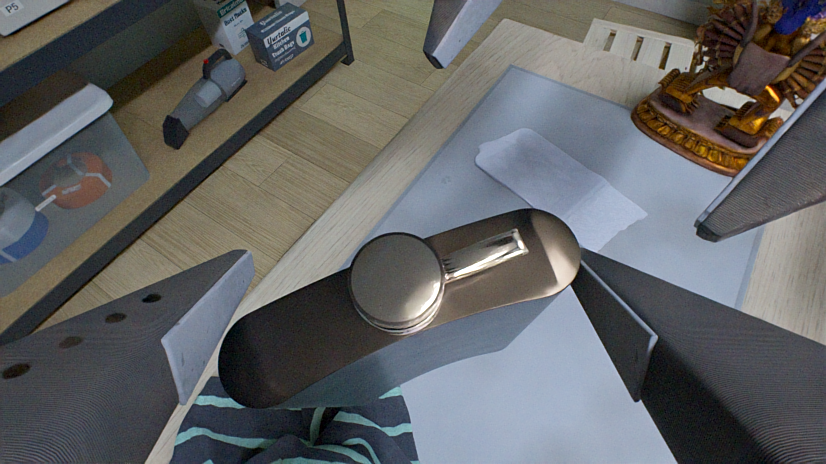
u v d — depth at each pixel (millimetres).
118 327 80
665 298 90
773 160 81
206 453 302
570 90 504
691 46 1090
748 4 346
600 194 421
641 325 81
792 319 354
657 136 452
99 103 1110
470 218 415
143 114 1542
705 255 384
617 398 324
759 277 374
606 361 339
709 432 64
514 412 322
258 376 104
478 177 441
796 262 380
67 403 60
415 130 485
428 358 162
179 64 1687
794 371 66
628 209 410
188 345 85
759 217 81
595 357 341
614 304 92
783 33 340
